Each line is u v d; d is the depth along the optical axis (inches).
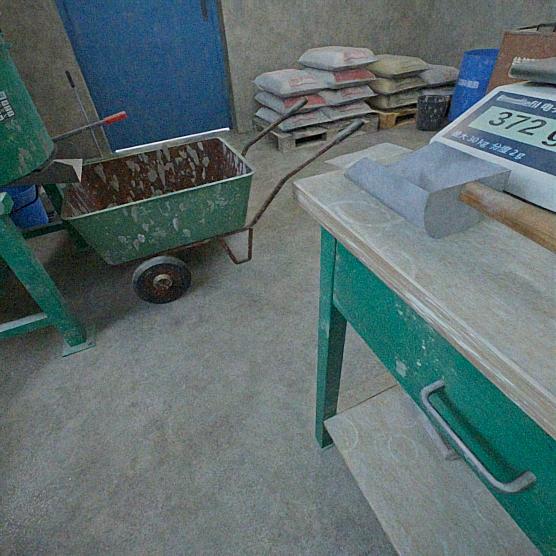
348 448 29.91
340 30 121.29
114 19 99.92
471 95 108.98
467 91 109.38
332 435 30.92
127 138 119.80
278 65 119.50
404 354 15.35
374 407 32.73
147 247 53.15
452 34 127.32
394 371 16.90
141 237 51.18
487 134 16.03
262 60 116.37
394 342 15.84
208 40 112.81
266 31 111.70
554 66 15.85
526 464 10.68
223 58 116.53
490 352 9.18
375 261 13.13
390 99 117.01
